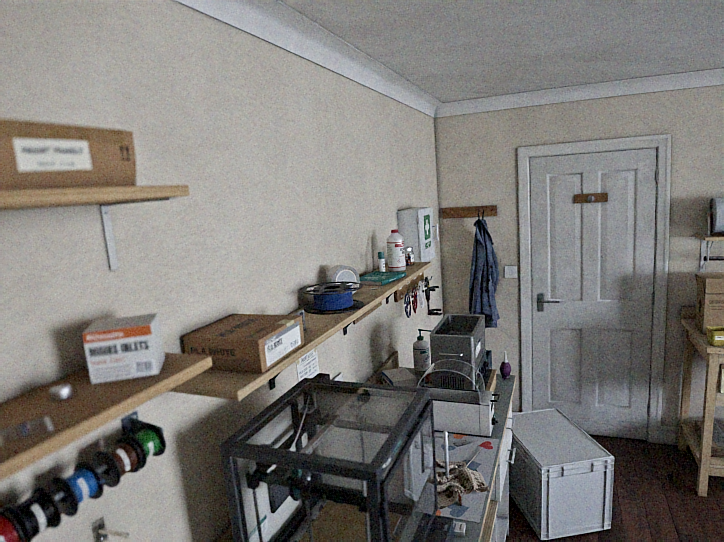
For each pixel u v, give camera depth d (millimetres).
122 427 957
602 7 1568
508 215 3315
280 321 1166
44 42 804
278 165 1505
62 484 748
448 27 1688
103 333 788
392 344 2523
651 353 3121
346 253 1983
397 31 1694
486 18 1618
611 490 2410
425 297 3144
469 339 1895
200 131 1175
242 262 1333
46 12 806
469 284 3358
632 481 2821
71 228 857
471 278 3322
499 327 3484
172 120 1088
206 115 1194
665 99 2829
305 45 1635
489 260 3261
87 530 877
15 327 763
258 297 1403
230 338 1056
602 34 1880
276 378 1490
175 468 1091
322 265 1783
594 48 2089
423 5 1462
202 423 1177
